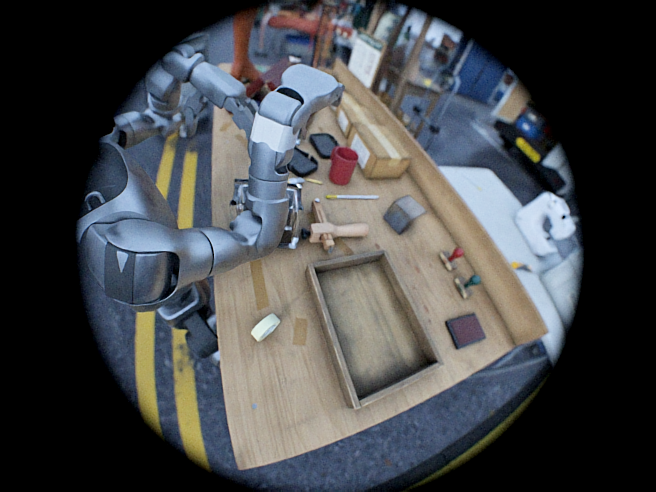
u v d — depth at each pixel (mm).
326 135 896
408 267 626
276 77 770
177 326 518
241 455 317
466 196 1121
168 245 209
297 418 371
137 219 218
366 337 479
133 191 233
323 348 452
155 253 199
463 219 696
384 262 580
